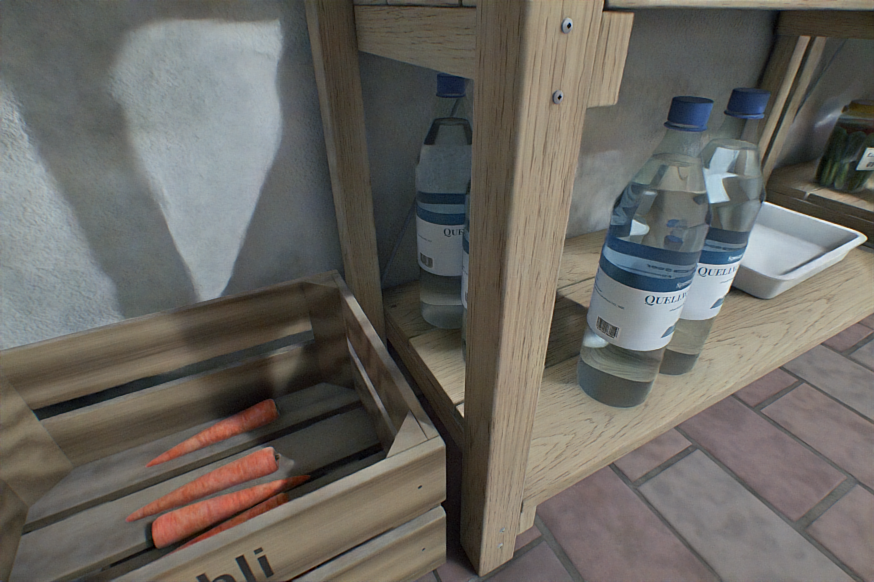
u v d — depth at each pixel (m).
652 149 0.863
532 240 0.238
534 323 0.275
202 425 0.555
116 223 0.485
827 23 0.767
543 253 0.248
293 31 0.478
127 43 0.418
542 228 0.237
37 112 0.411
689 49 0.782
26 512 0.455
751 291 0.683
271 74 0.491
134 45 0.421
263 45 0.475
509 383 0.294
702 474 0.536
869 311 0.668
